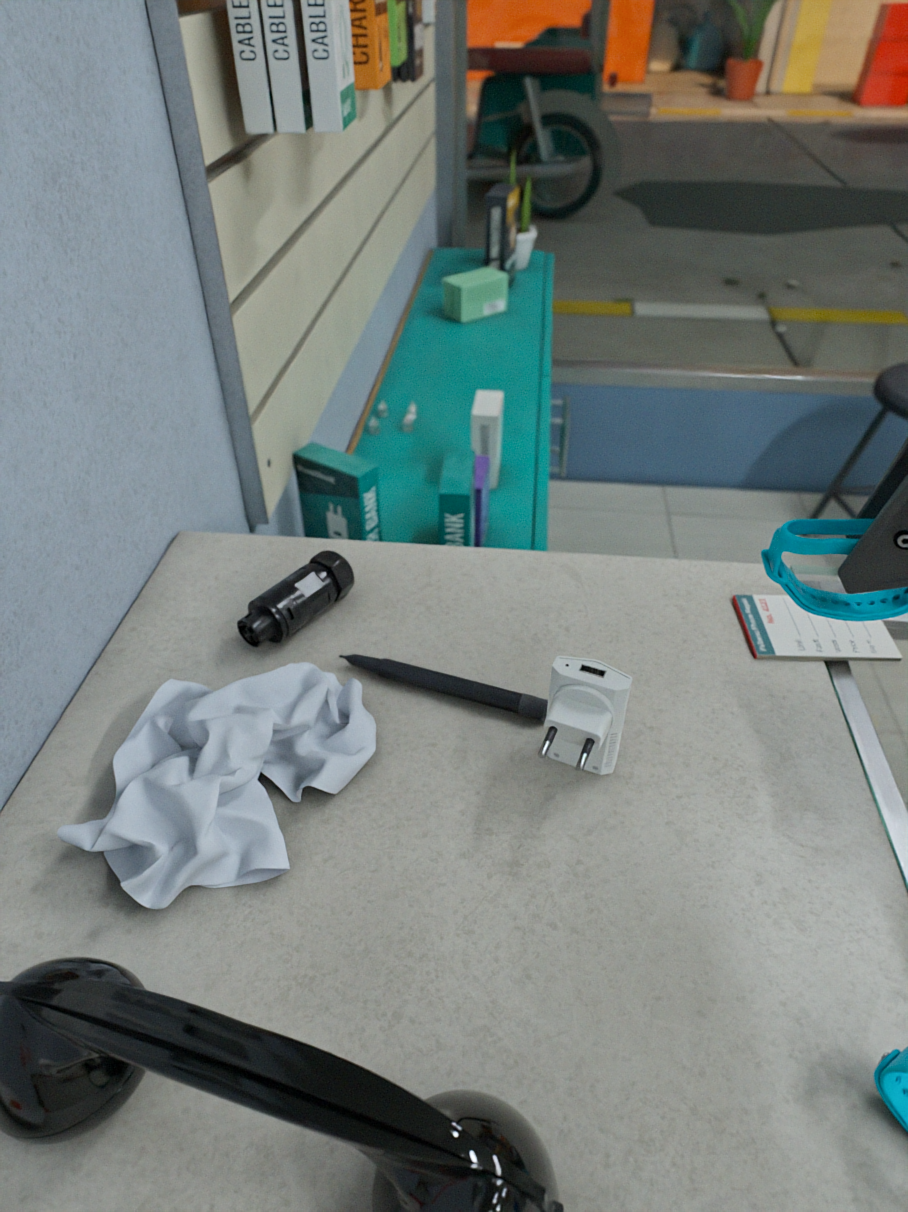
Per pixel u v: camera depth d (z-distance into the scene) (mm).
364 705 479
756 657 509
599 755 430
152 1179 297
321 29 577
